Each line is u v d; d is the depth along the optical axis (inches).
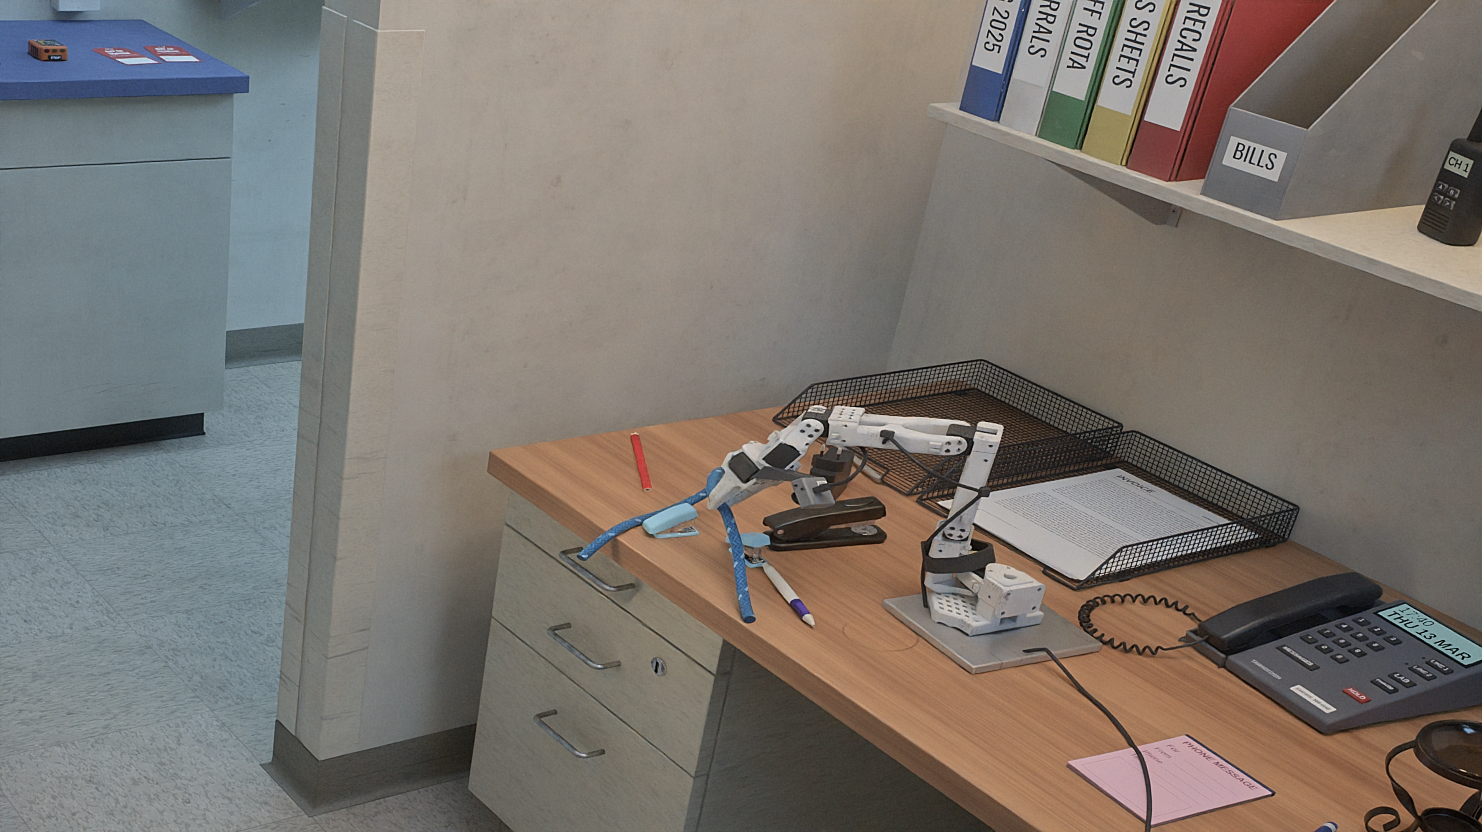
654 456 93.40
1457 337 83.59
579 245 95.52
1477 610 85.65
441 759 109.57
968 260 105.37
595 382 100.87
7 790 105.40
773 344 106.39
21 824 102.80
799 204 101.92
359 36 84.75
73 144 128.99
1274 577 88.29
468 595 104.11
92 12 141.36
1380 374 86.87
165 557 131.06
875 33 98.51
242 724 113.38
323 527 98.18
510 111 89.26
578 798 94.65
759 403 108.27
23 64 127.65
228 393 157.77
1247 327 91.91
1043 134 84.09
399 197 88.39
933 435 76.95
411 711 106.45
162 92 129.09
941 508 91.35
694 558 83.78
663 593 82.87
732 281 102.27
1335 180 76.15
